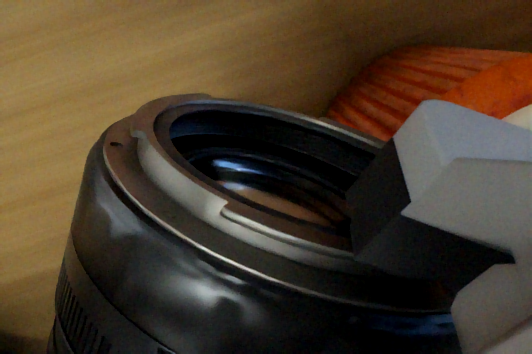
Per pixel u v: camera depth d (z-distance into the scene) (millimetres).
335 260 66
